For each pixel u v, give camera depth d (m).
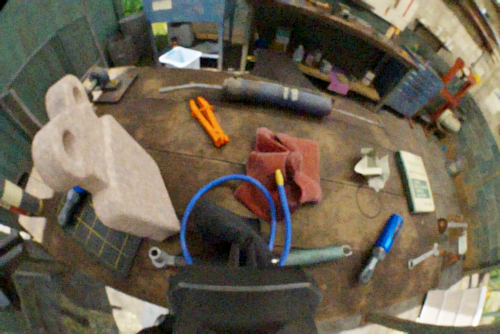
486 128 1.104
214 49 1.668
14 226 0.511
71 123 0.093
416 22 0.987
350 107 0.558
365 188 0.438
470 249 1.252
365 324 0.964
